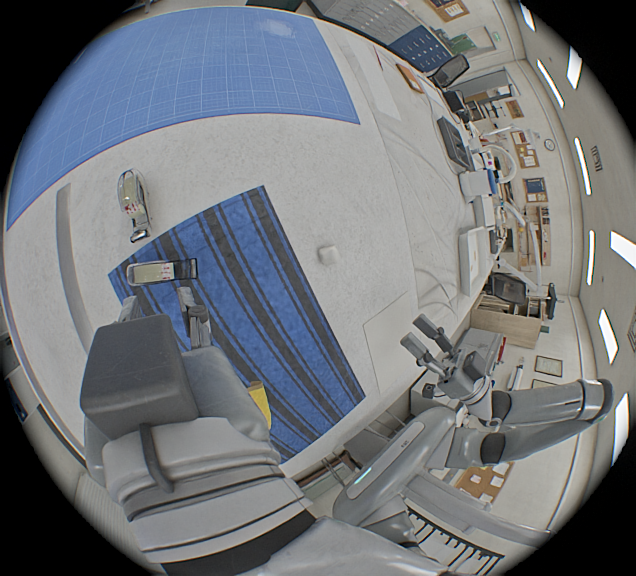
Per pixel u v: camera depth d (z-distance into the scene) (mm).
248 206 267
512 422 161
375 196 412
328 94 316
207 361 61
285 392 324
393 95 446
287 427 330
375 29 1023
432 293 585
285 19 193
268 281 296
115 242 159
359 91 367
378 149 411
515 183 2923
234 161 247
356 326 408
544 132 1488
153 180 181
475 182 654
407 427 399
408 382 566
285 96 266
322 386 369
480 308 3032
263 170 275
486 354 2153
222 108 211
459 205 711
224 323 262
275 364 311
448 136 611
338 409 400
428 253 552
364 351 429
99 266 144
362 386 440
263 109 251
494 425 185
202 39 119
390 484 265
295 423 340
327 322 362
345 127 353
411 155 491
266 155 274
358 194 384
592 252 1187
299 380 338
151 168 174
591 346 942
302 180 314
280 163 289
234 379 59
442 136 639
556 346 1638
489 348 2225
